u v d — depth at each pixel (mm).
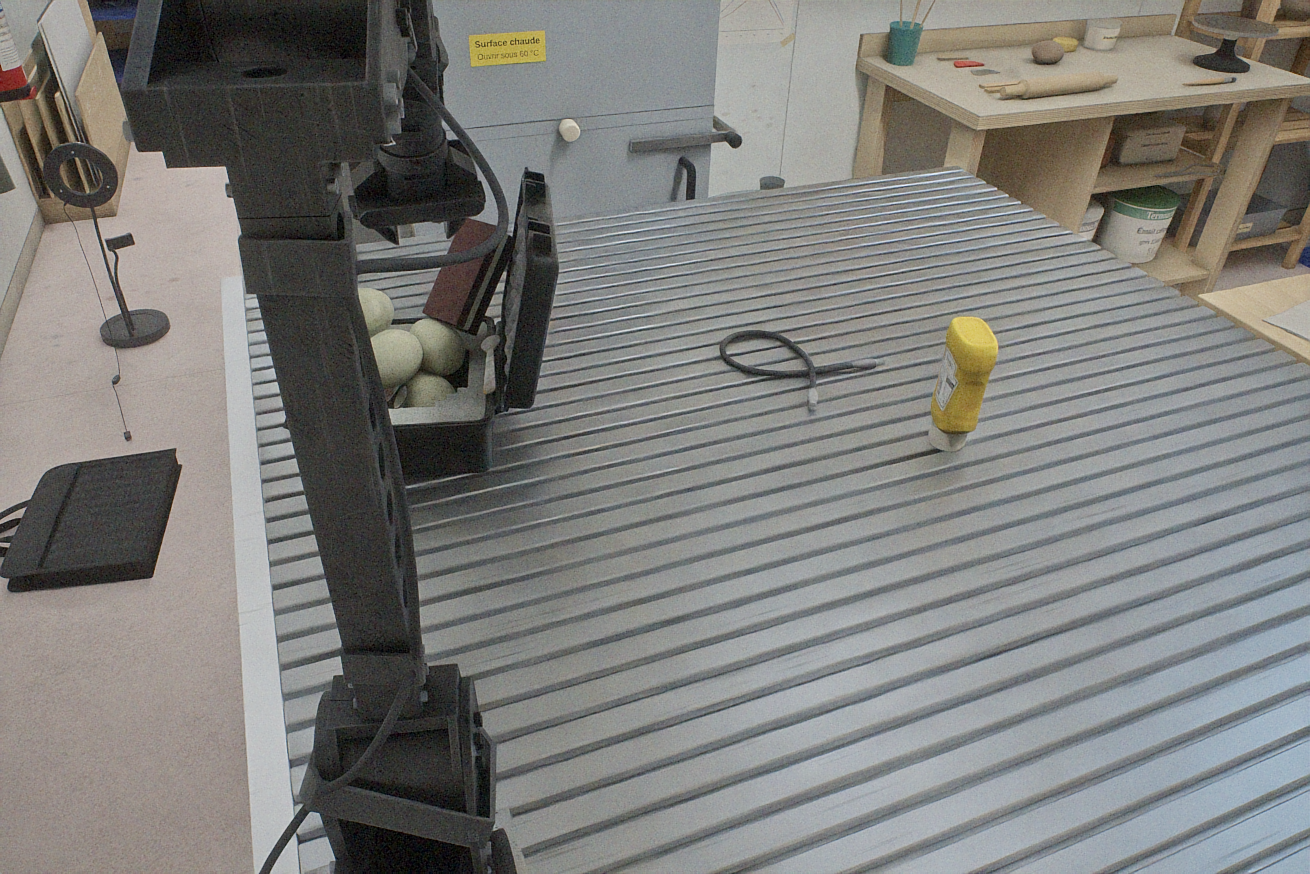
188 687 1795
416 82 499
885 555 915
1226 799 705
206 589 2004
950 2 2643
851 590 876
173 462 2288
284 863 651
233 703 1769
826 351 1232
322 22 355
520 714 755
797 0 2477
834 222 1574
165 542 2118
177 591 1997
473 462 988
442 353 1022
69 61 3482
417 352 997
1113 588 885
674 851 676
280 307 352
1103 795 706
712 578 886
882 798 701
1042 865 660
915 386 1162
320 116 315
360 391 378
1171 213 2879
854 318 1308
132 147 4162
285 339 360
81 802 1593
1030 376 1188
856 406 1123
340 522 415
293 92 309
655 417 1099
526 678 784
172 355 2761
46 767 1645
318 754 496
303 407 378
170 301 3026
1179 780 718
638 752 729
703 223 1558
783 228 1543
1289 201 3678
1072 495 997
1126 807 700
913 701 774
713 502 975
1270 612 864
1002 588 882
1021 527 953
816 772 718
